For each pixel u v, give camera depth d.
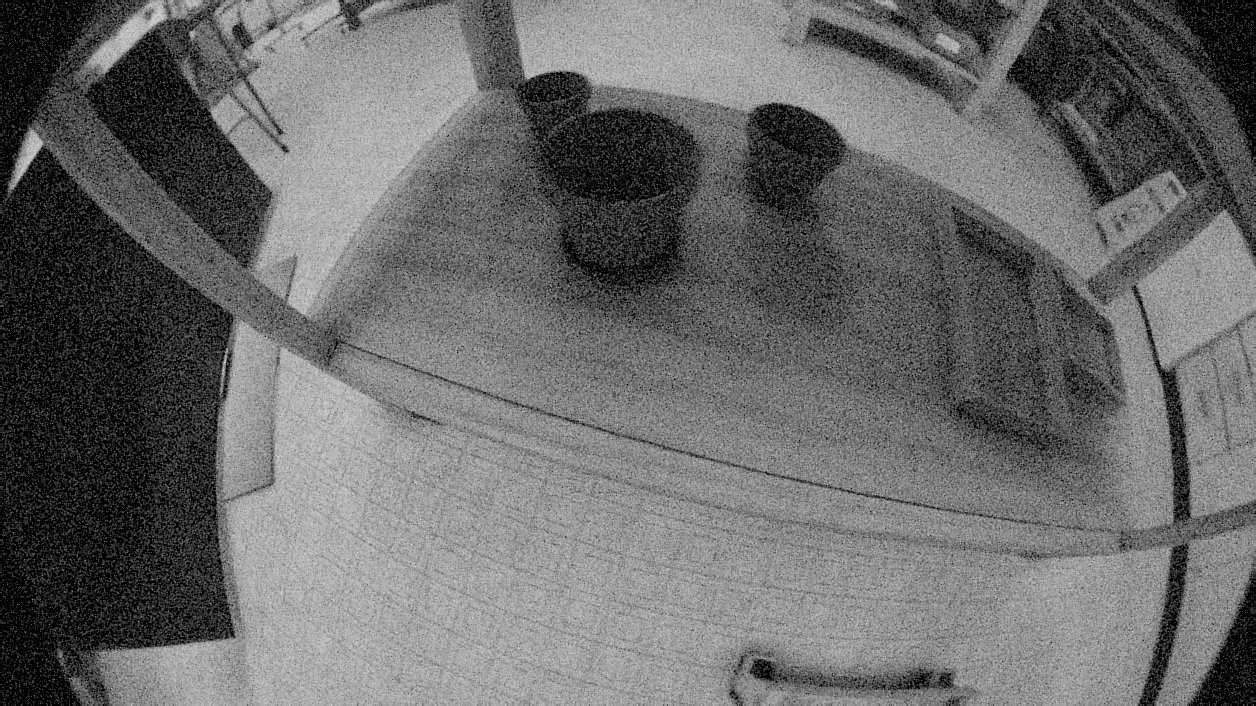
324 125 0.975
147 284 0.348
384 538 0.520
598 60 1.037
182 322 0.456
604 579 0.517
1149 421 0.590
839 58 1.169
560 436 0.347
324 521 0.520
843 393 0.365
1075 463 0.326
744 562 0.527
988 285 0.423
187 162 0.418
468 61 1.073
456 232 0.433
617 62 1.030
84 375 0.181
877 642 0.465
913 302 0.410
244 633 0.402
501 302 0.396
